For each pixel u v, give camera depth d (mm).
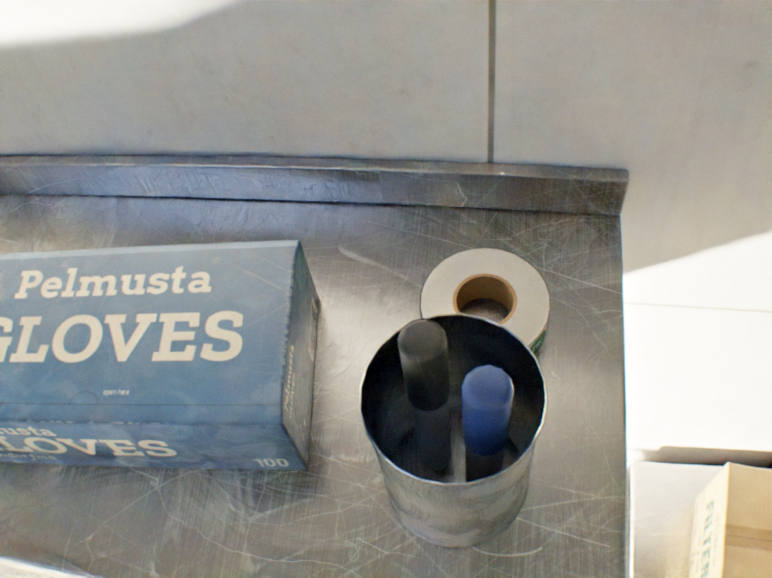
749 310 568
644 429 790
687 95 398
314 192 501
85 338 398
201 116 469
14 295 418
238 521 403
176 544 400
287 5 386
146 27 410
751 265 519
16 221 536
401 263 477
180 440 383
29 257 432
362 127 459
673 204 477
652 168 452
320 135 470
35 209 539
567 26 372
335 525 396
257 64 425
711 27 357
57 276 422
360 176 480
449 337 342
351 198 501
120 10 401
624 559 369
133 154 510
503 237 479
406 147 469
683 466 803
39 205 541
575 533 379
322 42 405
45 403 380
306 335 424
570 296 451
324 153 484
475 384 279
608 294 449
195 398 372
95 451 405
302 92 440
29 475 430
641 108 412
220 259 414
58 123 491
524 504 391
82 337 398
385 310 461
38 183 533
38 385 386
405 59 408
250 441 380
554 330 441
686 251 517
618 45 377
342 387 438
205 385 375
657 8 353
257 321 391
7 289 421
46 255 431
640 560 757
